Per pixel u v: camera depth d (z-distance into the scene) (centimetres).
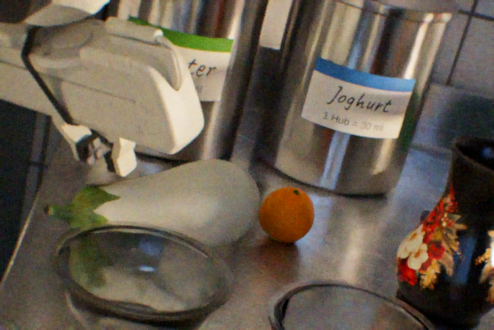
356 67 98.5
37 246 80.9
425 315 85.2
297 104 102.2
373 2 95.4
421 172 116.5
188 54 96.4
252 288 83.5
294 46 101.5
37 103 77.6
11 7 54.1
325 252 92.6
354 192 104.9
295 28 101.3
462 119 122.7
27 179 125.4
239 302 81.1
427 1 99.9
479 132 123.6
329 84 99.7
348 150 102.4
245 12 97.0
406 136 105.3
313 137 102.3
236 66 99.8
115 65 69.2
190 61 96.8
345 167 103.3
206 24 95.4
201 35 95.8
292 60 101.9
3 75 78.2
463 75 122.2
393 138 103.6
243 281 84.2
